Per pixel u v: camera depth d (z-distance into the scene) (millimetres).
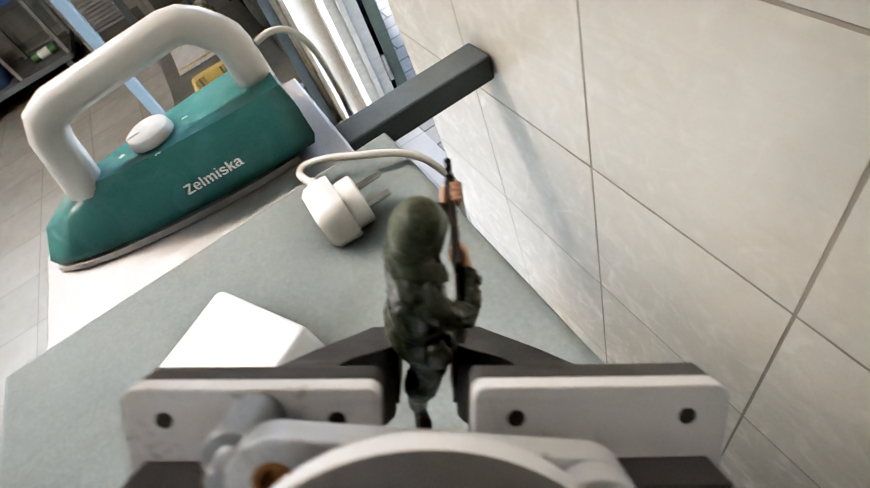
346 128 503
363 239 355
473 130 694
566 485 58
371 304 320
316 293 339
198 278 385
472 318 126
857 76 209
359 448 59
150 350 356
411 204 104
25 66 3379
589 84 387
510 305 289
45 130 372
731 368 452
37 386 370
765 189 292
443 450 57
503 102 550
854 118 221
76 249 437
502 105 557
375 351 133
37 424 347
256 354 281
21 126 3116
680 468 83
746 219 322
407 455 56
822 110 232
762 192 296
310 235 374
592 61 366
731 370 454
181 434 85
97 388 350
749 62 252
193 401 84
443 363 130
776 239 308
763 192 295
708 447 86
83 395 350
